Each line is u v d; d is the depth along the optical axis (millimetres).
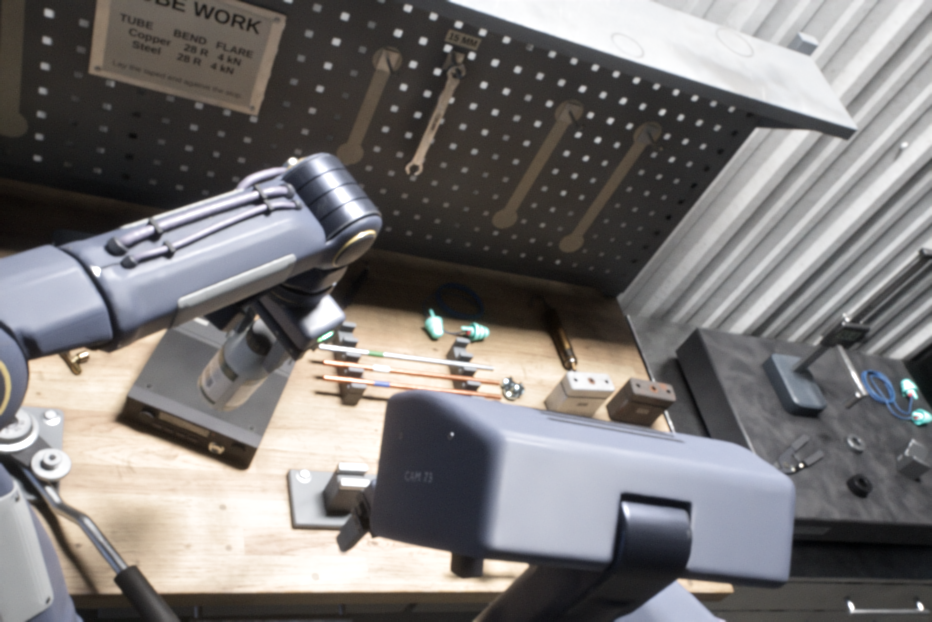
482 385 1525
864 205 1823
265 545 1177
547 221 1611
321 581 1181
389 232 1557
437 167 1461
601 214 1624
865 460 1816
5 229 1302
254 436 1206
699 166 1576
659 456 380
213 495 1189
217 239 616
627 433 406
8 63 1192
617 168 1541
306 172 687
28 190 1361
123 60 1212
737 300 2012
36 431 1087
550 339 1673
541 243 1655
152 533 1123
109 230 1381
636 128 1478
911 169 1756
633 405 1581
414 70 1309
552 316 1679
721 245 1825
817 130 1332
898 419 1958
